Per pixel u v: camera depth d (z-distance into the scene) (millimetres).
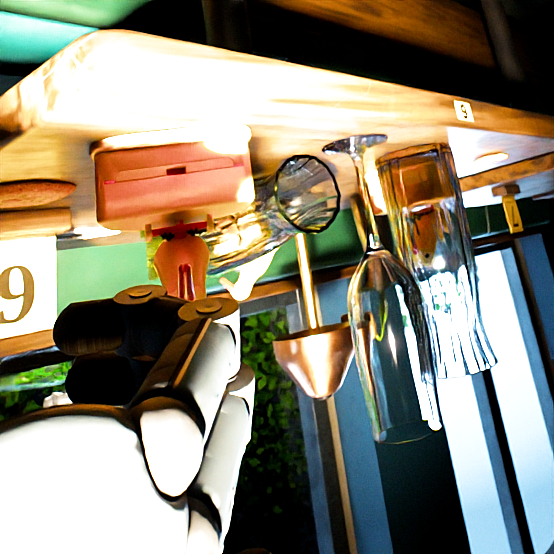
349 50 1265
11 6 728
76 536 92
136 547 98
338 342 656
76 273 1014
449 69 1633
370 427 1559
